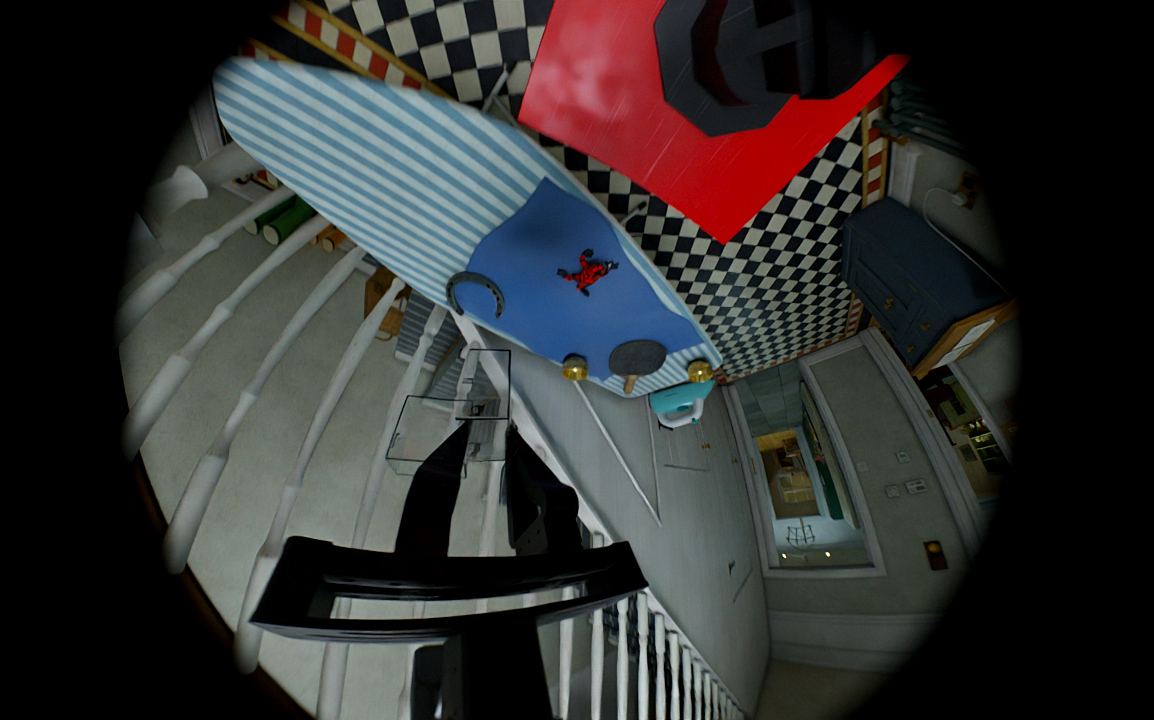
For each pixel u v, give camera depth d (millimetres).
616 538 577
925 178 456
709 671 604
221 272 587
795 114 193
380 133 192
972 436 2220
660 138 256
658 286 396
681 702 1289
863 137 534
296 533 561
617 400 844
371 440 892
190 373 452
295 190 224
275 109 138
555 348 576
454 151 221
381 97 161
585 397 707
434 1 368
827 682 693
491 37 477
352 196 250
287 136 166
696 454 1243
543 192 268
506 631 58
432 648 90
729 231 363
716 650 678
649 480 796
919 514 876
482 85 603
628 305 440
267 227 697
